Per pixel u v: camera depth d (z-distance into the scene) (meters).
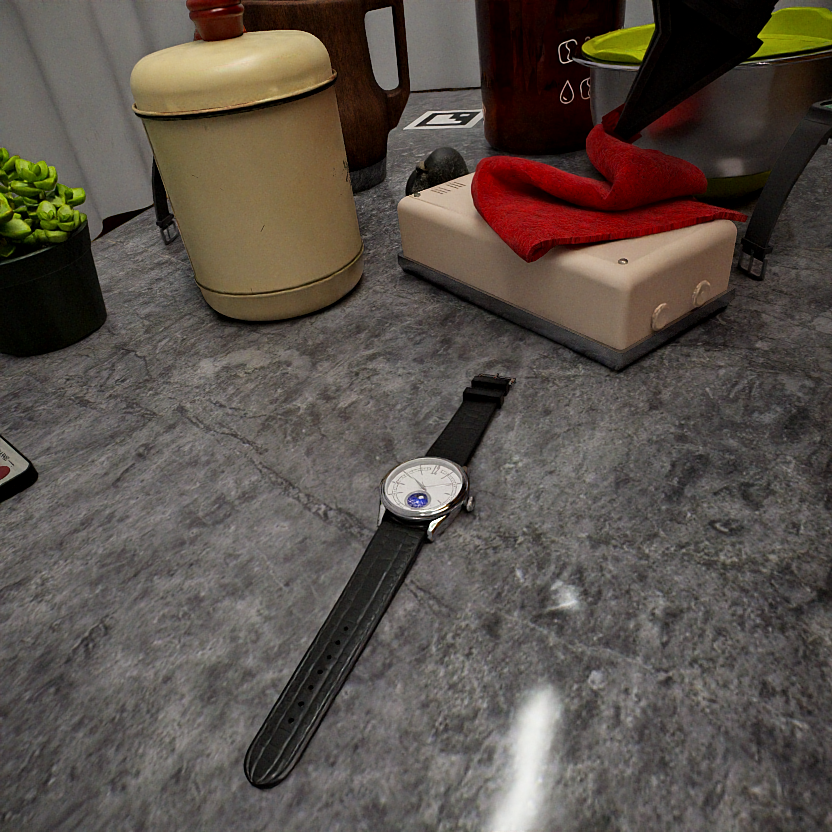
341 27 0.610
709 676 0.223
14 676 0.256
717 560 0.262
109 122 0.685
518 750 0.211
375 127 0.664
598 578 0.261
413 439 0.346
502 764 0.208
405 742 0.217
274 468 0.340
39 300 0.451
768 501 0.283
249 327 0.472
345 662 0.241
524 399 0.364
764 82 0.463
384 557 0.277
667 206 0.399
